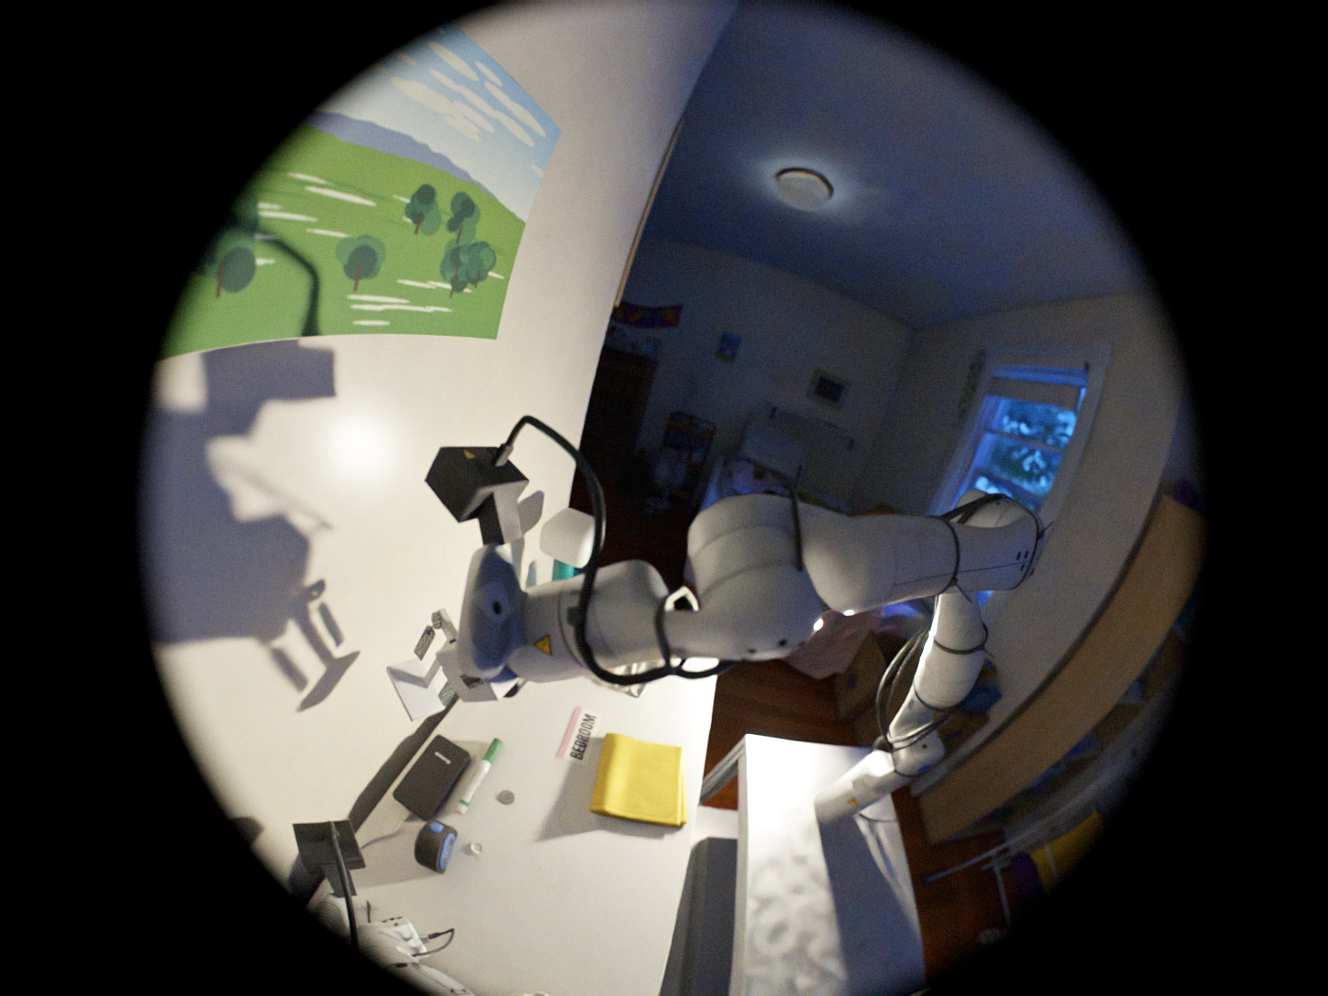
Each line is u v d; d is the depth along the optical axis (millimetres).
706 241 2632
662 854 336
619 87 241
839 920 281
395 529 297
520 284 345
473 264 242
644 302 3134
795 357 3076
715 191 1651
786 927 280
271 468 136
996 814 792
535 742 451
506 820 318
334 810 184
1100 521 658
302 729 168
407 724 360
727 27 337
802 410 3259
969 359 1768
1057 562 861
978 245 974
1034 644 859
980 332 1633
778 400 3272
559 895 244
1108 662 470
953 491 1809
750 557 177
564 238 374
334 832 105
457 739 399
